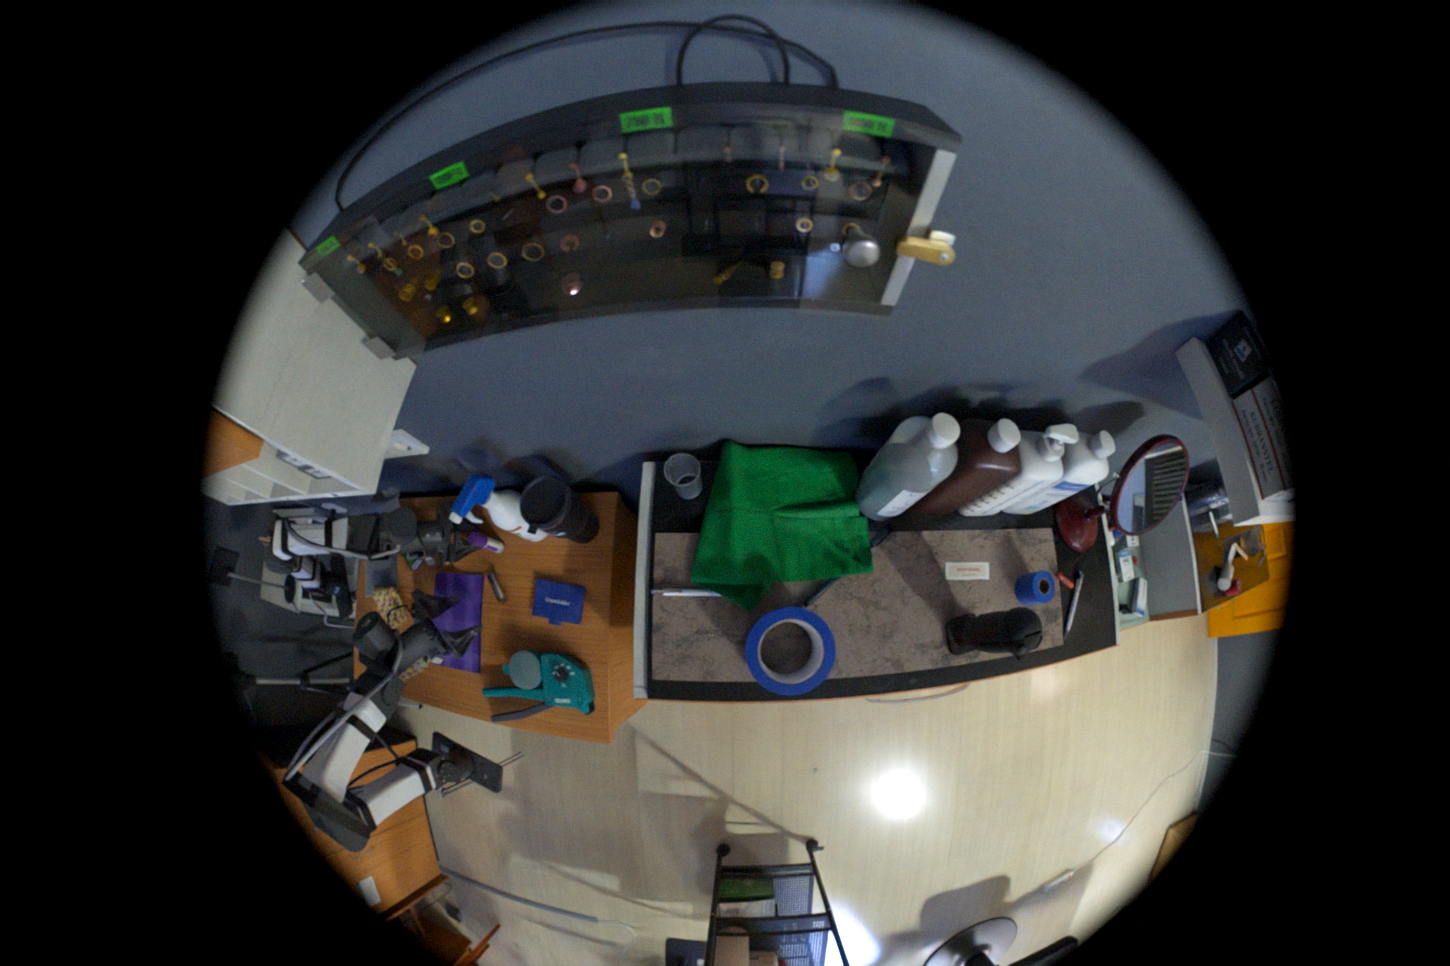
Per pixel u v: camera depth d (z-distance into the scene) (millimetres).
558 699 601
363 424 266
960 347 359
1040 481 418
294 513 790
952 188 184
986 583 551
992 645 407
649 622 535
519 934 941
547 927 984
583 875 1113
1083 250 197
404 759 428
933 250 174
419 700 614
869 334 356
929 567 558
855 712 1357
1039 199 169
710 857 1173
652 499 592
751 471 587
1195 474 613
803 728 1341
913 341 359
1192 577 559
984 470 402
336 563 681
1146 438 486
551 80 105
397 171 121
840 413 513
